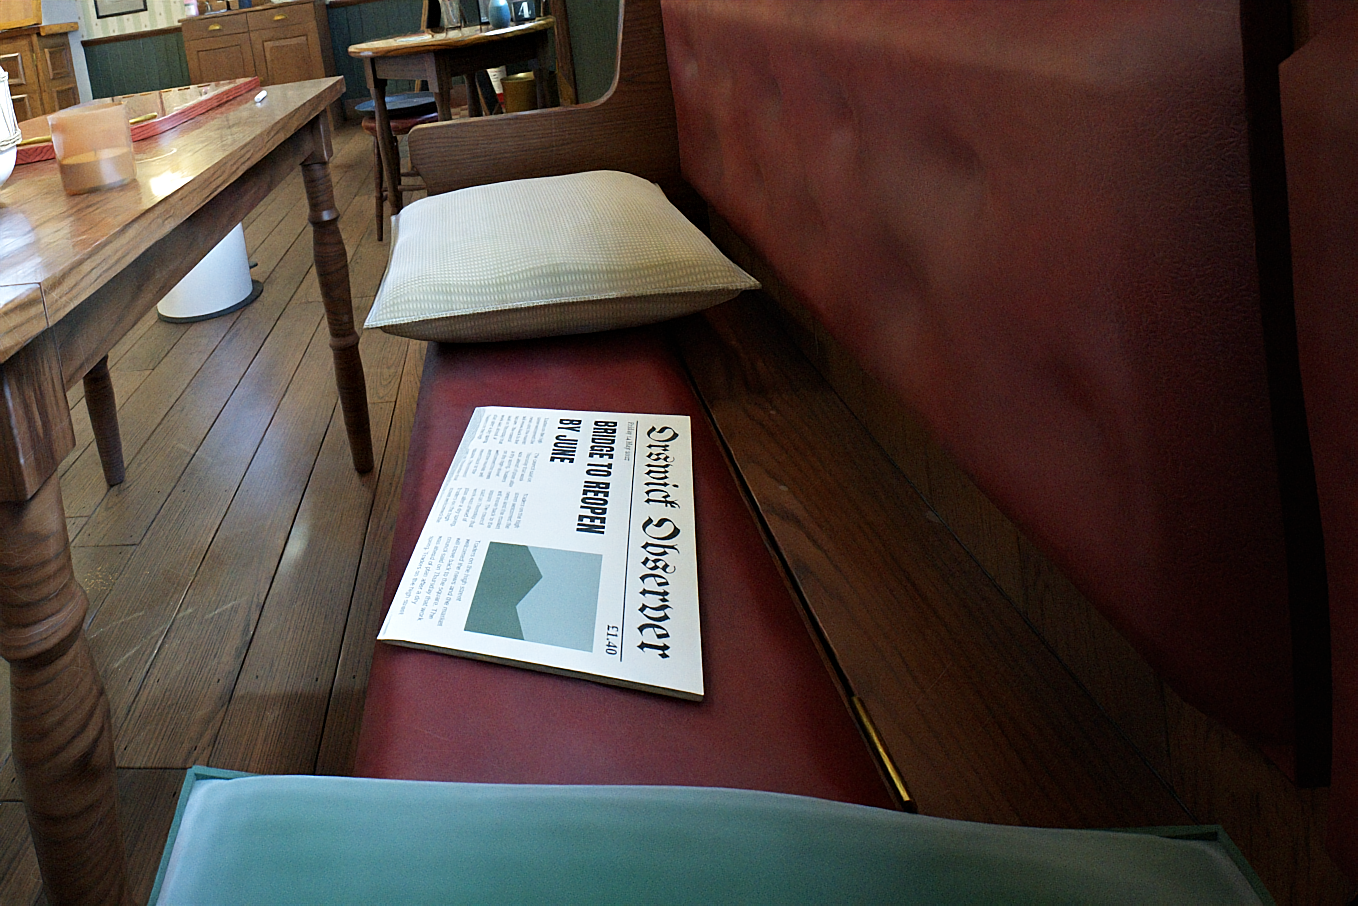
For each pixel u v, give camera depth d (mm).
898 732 479
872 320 602
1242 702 342
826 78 632
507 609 537
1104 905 259
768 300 1004
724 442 771
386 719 483
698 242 898
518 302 884
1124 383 357
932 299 514
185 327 2385
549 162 1301
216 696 1075
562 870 282
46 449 536
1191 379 334
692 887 272
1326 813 340
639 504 620
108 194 740
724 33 886
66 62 6105
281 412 1795
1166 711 427
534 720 465
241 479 1561
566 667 488
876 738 472
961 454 498
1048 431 426
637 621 513
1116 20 344
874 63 537
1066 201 368
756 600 526
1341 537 275
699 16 986
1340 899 330
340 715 1018
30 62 5747
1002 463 456
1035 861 276
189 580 1301
